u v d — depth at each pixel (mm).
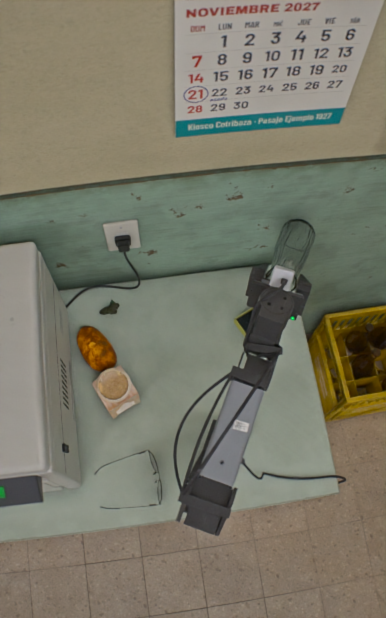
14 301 1006
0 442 906
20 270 1030
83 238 1225
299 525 1918
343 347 2031
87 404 1308
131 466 1255
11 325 987
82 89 821
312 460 1267
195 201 1156
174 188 1102
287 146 1027
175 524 1913
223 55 790
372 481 1980
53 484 1105
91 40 738
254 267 1063
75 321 1388
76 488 1232
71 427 1204
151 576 1842
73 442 1202
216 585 1835
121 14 705
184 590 1827
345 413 2016
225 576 1847
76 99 838
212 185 1111
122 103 862
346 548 1888
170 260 1384
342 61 830
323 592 1829
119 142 949
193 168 1051
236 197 1164
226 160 1042
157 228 1234
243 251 1397
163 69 809
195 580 1840
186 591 1825
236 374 927
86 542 1881
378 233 1409
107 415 1299
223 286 1434
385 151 1080
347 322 1943
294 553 1880
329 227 1343
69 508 1214
